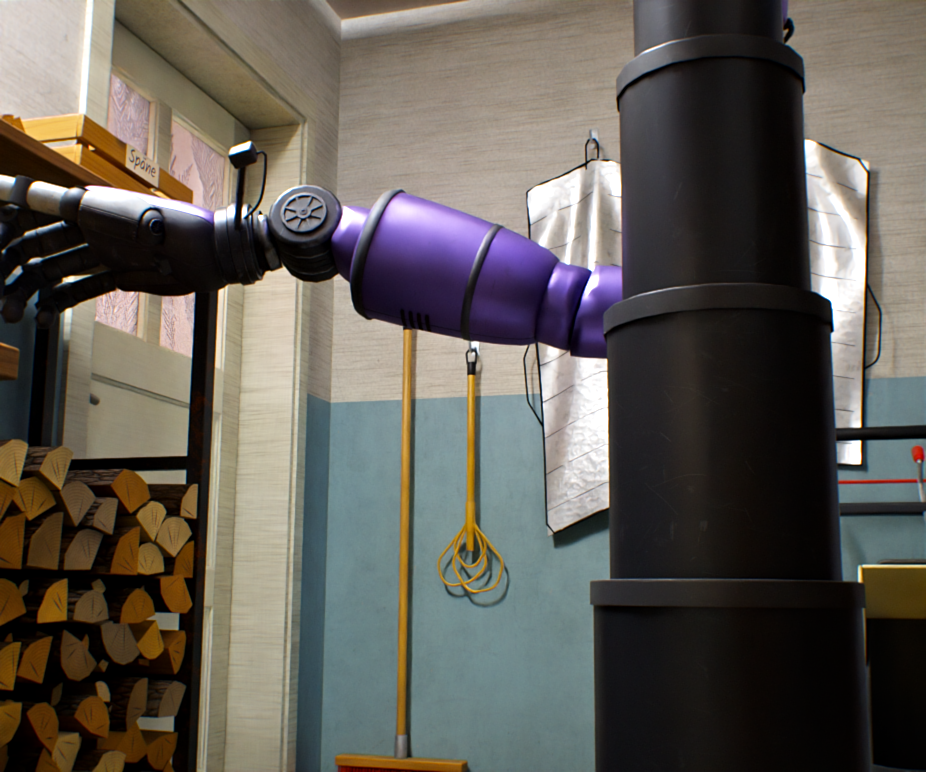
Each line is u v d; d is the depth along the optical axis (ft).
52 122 5.644
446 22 11.363
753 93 2.447
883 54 9.986
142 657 5.783
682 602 2.218
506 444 10.451
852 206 9.708
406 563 10.383
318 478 10.711
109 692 5.575
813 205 9.877
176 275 4.239
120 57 8.775
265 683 9.836
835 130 10.005
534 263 3.887
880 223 9.756
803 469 2.297
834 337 9.601
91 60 7.475
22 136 4.906
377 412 10.895
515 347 10.578
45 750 4.927
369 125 11.437
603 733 2.357
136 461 6.435
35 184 4.087
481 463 10.494
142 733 5.938
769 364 2.309
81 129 5.589
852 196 9.746
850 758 2.200
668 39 2.550
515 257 3.885
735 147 2.419
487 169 10.963
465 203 10.974
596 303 3.823
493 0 11.243
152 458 6.406
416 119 11.286
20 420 6.724
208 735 9.588
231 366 10.242
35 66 6.996
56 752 5.057
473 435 10.392
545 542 10.189
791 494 2.272
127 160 5.974
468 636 10.263
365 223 3.971
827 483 2.341
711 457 2.282
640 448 2.375
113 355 8.518
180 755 6.040
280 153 10.669
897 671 5.770
